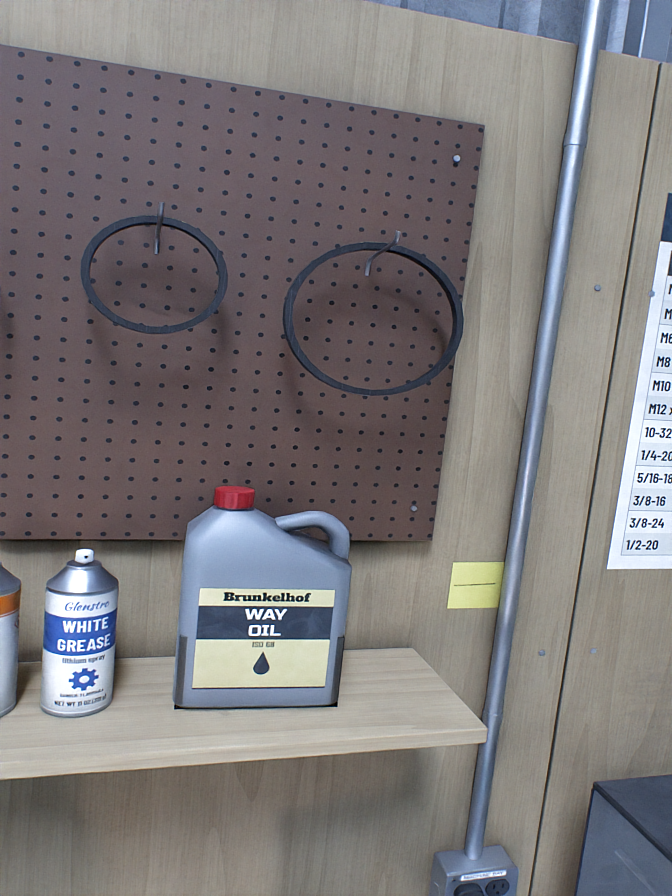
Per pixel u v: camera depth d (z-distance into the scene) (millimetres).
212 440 841
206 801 939
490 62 874
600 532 1024
